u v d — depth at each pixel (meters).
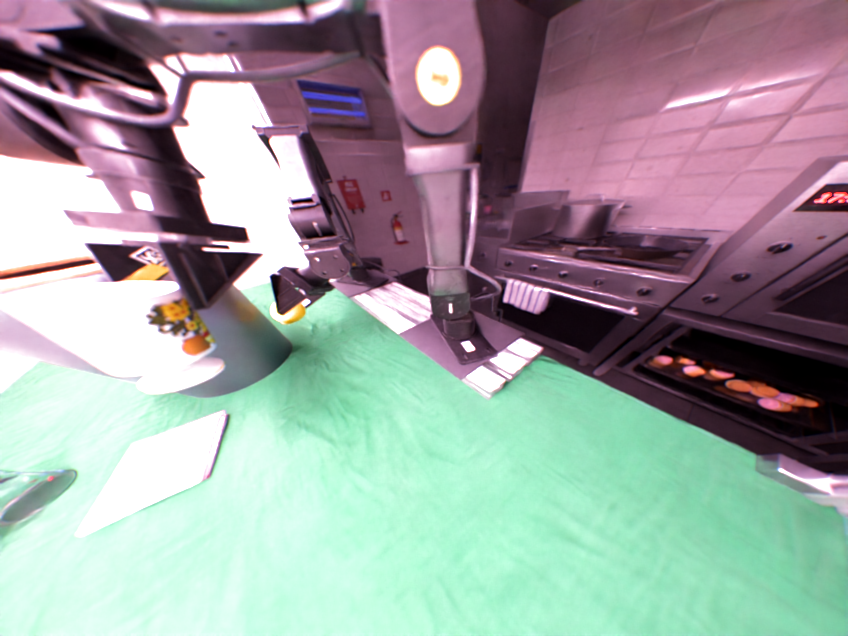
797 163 0.748
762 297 0.615
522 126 2.539
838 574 0.166
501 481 0.235
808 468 0.206
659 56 0.812
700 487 0.217
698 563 0.176
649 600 0.163
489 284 1.402
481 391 0.323
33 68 0.138
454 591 0.175
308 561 0.196
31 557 0.214
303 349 0.471
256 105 0.587
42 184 0.484
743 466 0.229
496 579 0.178
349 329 0.525
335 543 0.204
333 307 0.635
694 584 0.168
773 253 0.539
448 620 0.163
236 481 0.258
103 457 0.297
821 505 0.199
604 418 0.285
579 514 0.207
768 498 0.206
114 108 0.141
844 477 0.192
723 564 0.175
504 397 0.325
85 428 0.341
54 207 0.509
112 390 0.411
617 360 1.075
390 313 0.511
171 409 0.359
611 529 0.197
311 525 0.217
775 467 0.212
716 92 0.775
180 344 0.182
